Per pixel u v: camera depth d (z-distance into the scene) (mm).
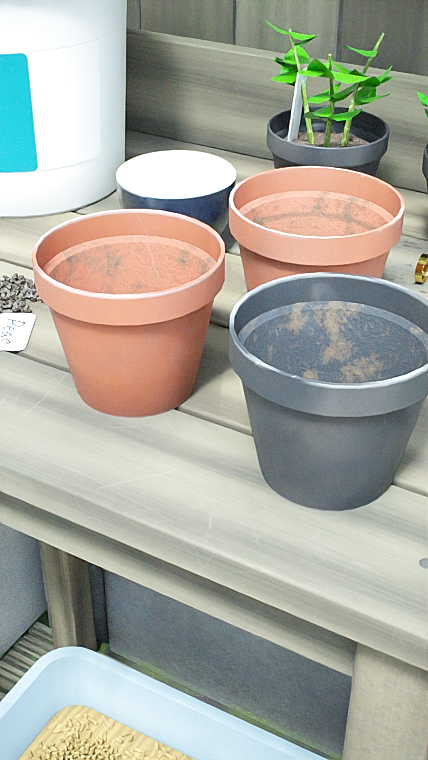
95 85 737
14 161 739
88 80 729
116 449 532
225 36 885
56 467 519
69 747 1255
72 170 761
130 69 896
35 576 1442
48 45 695
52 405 565
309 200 637
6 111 715
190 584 540
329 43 838
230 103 861
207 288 514
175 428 547
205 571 479
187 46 854
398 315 507
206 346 617
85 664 1285
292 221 641
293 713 1333
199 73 862
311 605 452
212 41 894
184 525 482
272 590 461
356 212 629
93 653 1288
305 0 830
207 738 1225
